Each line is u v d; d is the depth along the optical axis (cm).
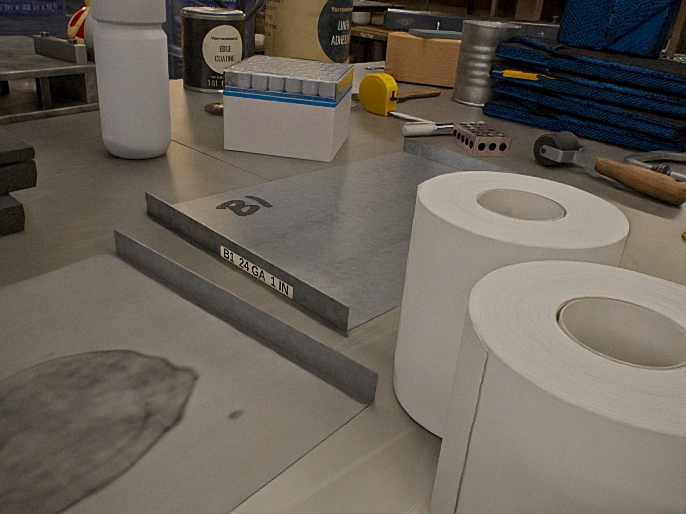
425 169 72.3
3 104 80.8
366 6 451.1
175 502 26.4
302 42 105.2
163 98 66.2
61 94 87.6
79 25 118.5
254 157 71.8
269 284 44.2
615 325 22.2
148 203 54.3
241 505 26.6
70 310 39.3
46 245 47.4
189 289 42.1
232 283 44.2
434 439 31.2
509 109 99.3
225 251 47.3
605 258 26.9
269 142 72.4
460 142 82.8
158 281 43.5
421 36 120.1
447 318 28.8
